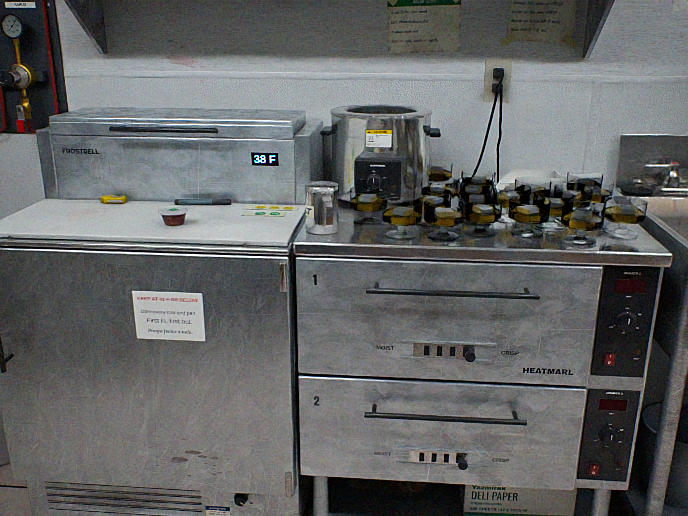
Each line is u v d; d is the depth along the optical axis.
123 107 1.832
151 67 1.873
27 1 1.835
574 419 1.452
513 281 1.365
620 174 1.827
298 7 1.790
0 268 1.436
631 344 1.414
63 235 1.420
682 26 1.727
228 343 1.447
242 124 1.615
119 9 1.831
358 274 1.388
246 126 1.615
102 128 1.646
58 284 1.437
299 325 1.436
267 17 1.805
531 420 1.462
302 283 1.405
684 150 1.793
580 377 1.420
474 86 1.815
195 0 1.807
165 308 1.433
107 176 1.688
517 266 1.354
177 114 1.696
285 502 1.628
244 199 1.677
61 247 1.410
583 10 1.734
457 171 1.892
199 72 1.863
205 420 1.514
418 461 1.514
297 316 1.431
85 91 1.908
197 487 1.574
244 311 1.420
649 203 1.760
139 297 1.430
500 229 1.470
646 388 2.054
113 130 1.601
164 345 1.462
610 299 1.386
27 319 1.470
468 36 1.778
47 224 1.489
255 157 1.639
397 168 1.561
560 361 1.412
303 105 1.869
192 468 1.558
